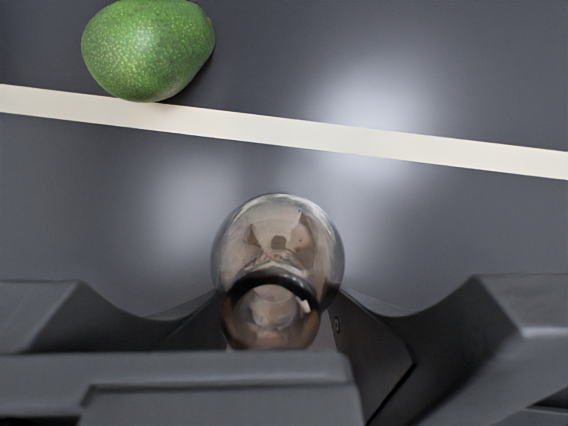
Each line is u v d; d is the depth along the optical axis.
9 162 0.209
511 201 0.209
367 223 0.212
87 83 0.203
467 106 0.203
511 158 0.206
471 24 0.197
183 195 0.211
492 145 0.205
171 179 0.209
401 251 0.214
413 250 0.214
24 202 0.212
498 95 0.202
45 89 0.204
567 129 0.204
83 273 0.217
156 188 0.210
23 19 0.199
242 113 0.204
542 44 0.198
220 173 0.209
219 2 0.197
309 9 0.197
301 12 0.197
